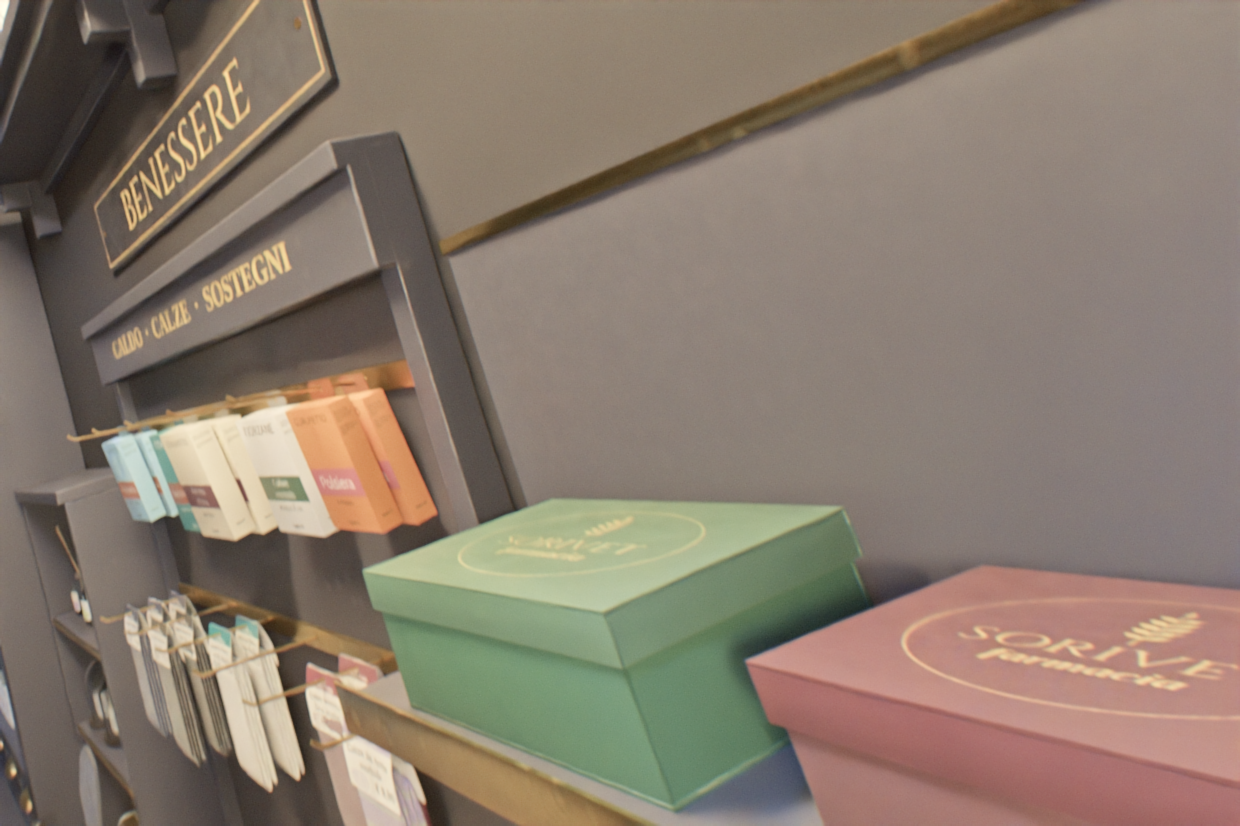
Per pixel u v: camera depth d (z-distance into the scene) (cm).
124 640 173.4
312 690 103.9
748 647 47.7
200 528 131.3
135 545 177.7
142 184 148.4
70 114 169.4
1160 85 39.8
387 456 88.0
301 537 118.9
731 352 57.9
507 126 72.6
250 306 106.8
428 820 98.9
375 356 93.0
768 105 52.5
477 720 55.3
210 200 126.9
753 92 55.2
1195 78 38.9
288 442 104.3
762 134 53.5
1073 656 35.2
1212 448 40.8
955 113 45.6
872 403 51.5
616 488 68.6
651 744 43.9
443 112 79.0
